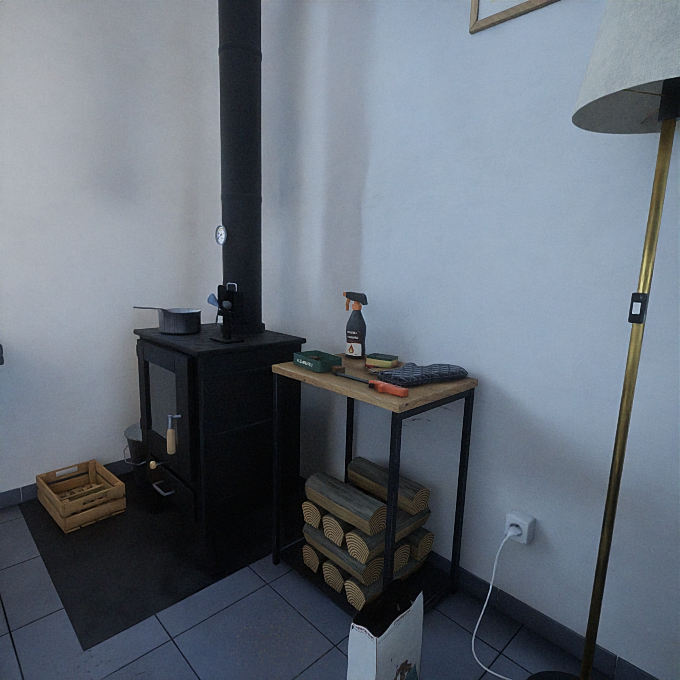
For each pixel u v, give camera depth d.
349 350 1.602
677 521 1.054
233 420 1.500
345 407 1.848
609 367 1.124
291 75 1.879
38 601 1.397
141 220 2.130
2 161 1.738
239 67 1.537
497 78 1.254
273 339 1.607
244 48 1.530
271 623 1.339
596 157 1.098
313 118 1.809
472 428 1.426
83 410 2.076
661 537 1.081
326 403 1.933
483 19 1.247
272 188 2.053
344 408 1.853
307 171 1.868
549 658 1.246
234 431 1.505
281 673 1.177
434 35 1.381
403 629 1.002
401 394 1.148
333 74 1.704
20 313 1.851
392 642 0.971
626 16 0.750
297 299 2.004
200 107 2.246
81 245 1.969
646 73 0.713
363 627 0.955
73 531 1.753
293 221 1.968
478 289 1.361
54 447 2.014
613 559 1.164
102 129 1.959
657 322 1.042
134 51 2.001
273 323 2.157
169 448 1.463
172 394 1.823
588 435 1.177
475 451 1.426
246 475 1.573
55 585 1.463
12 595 1.418
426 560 1.608
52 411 1.987
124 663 1.193
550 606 1.300
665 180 0.833
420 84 1.434
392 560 1.188
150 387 1.722
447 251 1.426
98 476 2.067
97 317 2.058
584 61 1.095
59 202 1.888
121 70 1.977
